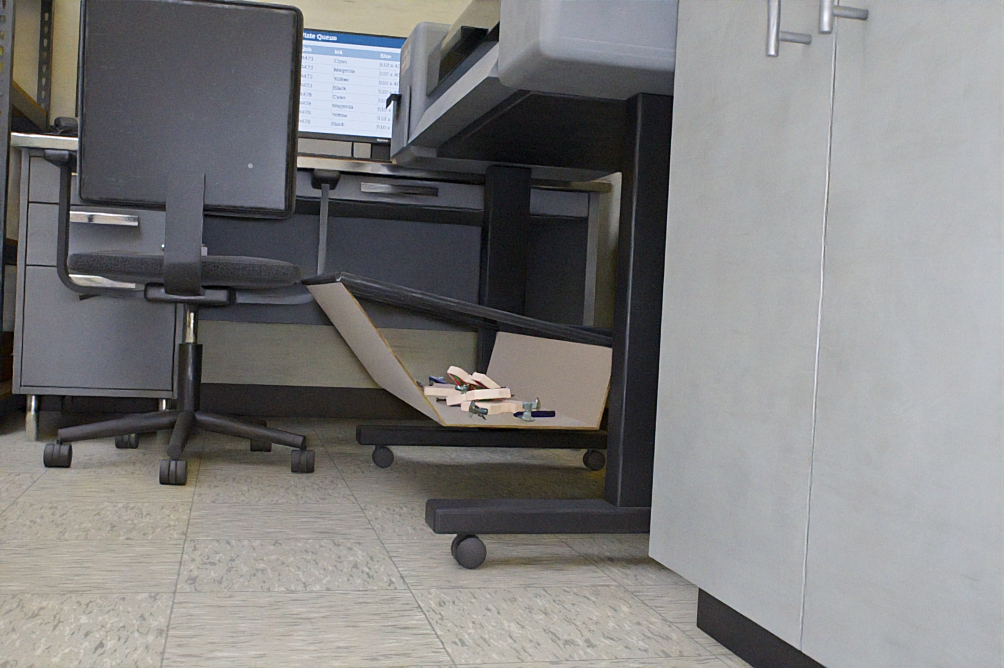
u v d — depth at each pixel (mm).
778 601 1026
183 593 1371
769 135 1084
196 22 2097
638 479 1625
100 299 2606
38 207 2563
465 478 2403
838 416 939
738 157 1149
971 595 761
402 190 2752
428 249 3488
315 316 3407
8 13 2630
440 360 3558
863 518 895
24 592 1336
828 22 909
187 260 2121
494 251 2521
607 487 1659
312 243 3396
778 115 1067
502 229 2524
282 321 3382
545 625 1315
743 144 1139
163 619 1258
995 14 762
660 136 1612
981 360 762
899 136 869
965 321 781
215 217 3320
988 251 760
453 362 3569
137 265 2168
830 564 941
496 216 2519
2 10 2627
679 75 1314
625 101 1702
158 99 2102
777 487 1038
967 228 783
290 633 1232
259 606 1332
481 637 1254
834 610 931
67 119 2739
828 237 968
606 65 1446
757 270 1097
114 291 2342
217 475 2273
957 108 799
